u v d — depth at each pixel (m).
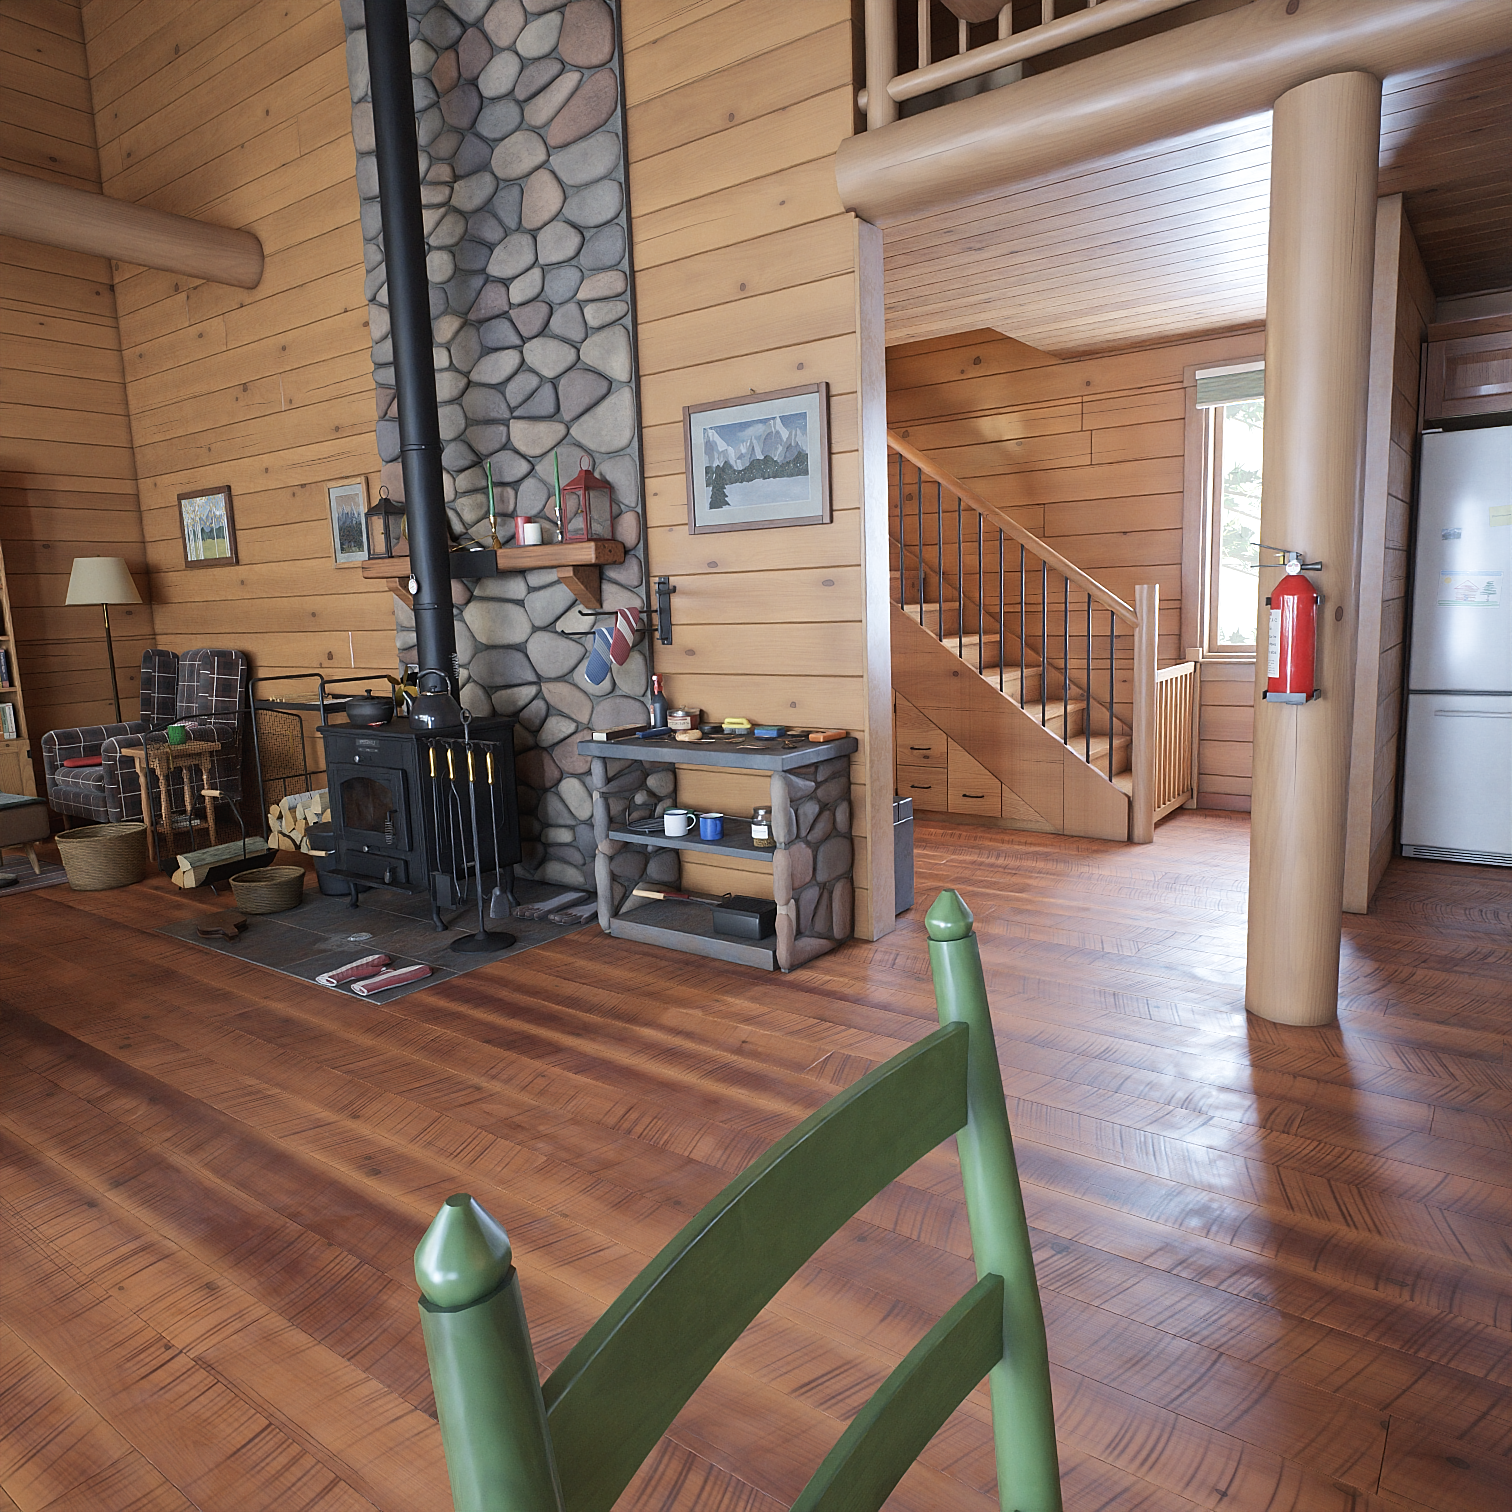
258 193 5.238
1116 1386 1.604
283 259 5.191
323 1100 2.642
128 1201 2.215
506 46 4.082
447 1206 0.319
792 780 3.342
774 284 3.572
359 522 5.104
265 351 5.391
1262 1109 2.427
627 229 3.875
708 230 3.698
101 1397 1.658
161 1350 1.759
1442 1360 1.633
